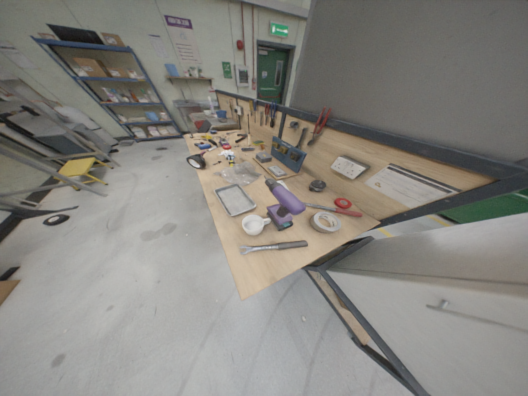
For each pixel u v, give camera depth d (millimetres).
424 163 390
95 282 974
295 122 731
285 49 2926
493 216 1239
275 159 919
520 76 241
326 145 661
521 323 205
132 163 2296
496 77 259
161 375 681
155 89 2556
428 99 340
